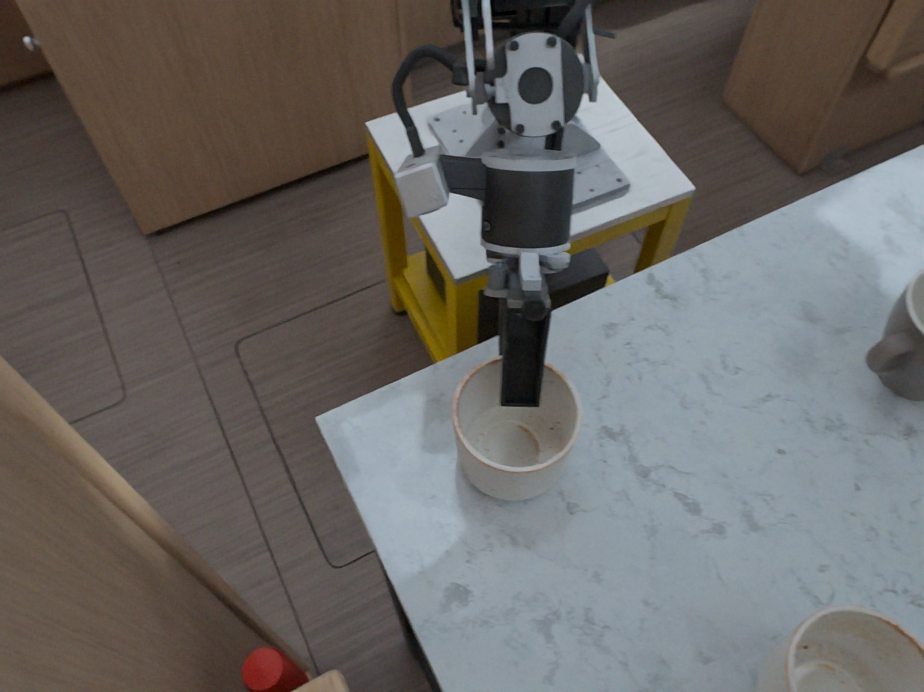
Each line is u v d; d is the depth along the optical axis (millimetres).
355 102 1580
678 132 1777
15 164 1737
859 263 617
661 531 501
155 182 1498
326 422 545
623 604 477
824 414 545
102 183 1704
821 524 503
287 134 1560
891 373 537
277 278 1561
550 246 454
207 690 533
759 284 607
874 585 482
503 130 1023
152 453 1357
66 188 1697
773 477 520
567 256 453
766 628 469
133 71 1302
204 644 585
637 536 499
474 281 992
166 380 1436
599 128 1112
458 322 1056
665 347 576
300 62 1444
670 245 1146
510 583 484
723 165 1720
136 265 1581
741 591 480
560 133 1013
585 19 436
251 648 779
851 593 479
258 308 1522
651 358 571
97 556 426
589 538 499
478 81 437
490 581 485
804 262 618
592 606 476
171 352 1469
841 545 495
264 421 1389
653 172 1064
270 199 1675
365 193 1683
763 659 445
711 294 602
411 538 500
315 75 1483
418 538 500
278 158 1598
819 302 597
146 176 1477
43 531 363
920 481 518
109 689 358
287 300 1532
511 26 483
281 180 1648
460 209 1031
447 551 495
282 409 1402
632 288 605
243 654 722
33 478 381
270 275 1565
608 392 556
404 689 1150
